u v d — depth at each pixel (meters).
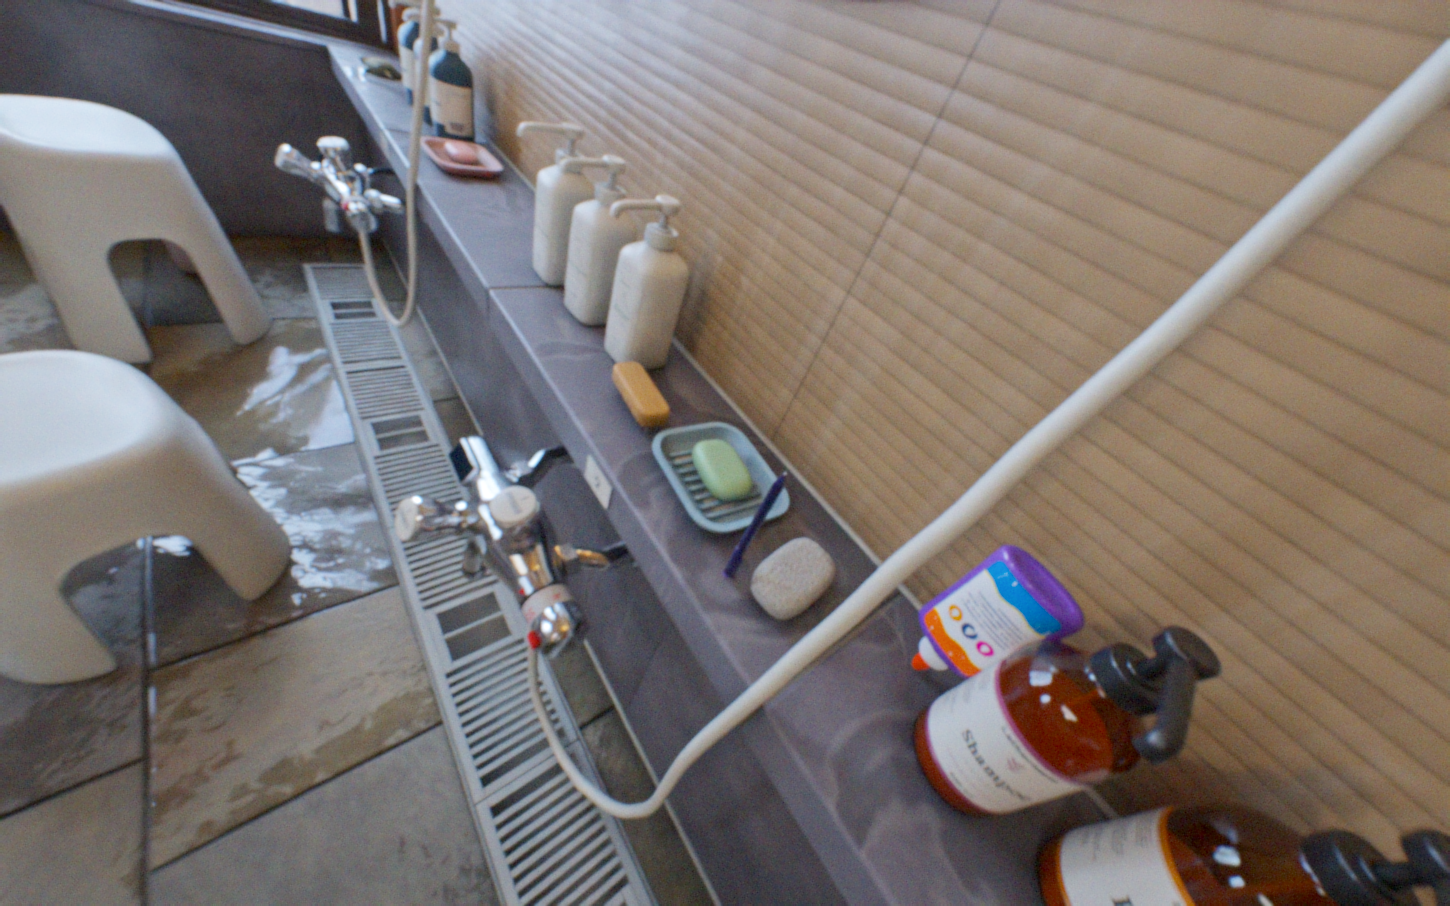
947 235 0.370
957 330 0.381
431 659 0.749
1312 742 0.279
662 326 0.569
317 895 0.547
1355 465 0.245
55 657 0.583
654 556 0.432
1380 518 0.242
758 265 0.528
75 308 0.886
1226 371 0.272
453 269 0.962
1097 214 0.300
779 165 0.476
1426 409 0.225
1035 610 0.309
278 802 0.589
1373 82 0.216
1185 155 0.265
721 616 0.394
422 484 1.056
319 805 0.598
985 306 0.361
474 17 0.965
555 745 0.698
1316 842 0.224
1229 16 0.243
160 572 0.723
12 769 0.544
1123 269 0.296
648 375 0.605
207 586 0.728
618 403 0.548
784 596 0.391
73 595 0.672
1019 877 0.322
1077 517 0.346
